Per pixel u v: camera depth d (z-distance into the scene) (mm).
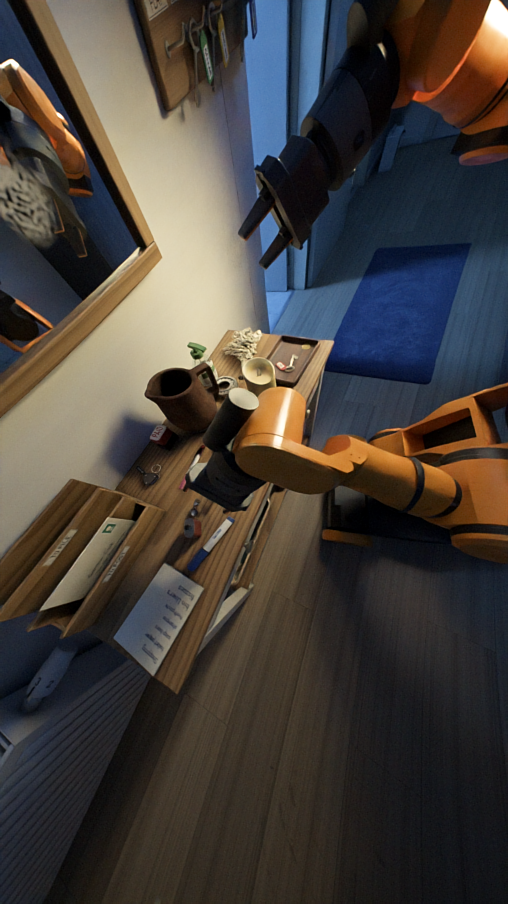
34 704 526
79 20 359
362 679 974
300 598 1113
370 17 302
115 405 546
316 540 1211
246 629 1095
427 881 809
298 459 229
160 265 541
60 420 454
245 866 861
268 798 899
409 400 1496
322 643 1035
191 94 509
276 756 931
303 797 888
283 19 1226
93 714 669
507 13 374
